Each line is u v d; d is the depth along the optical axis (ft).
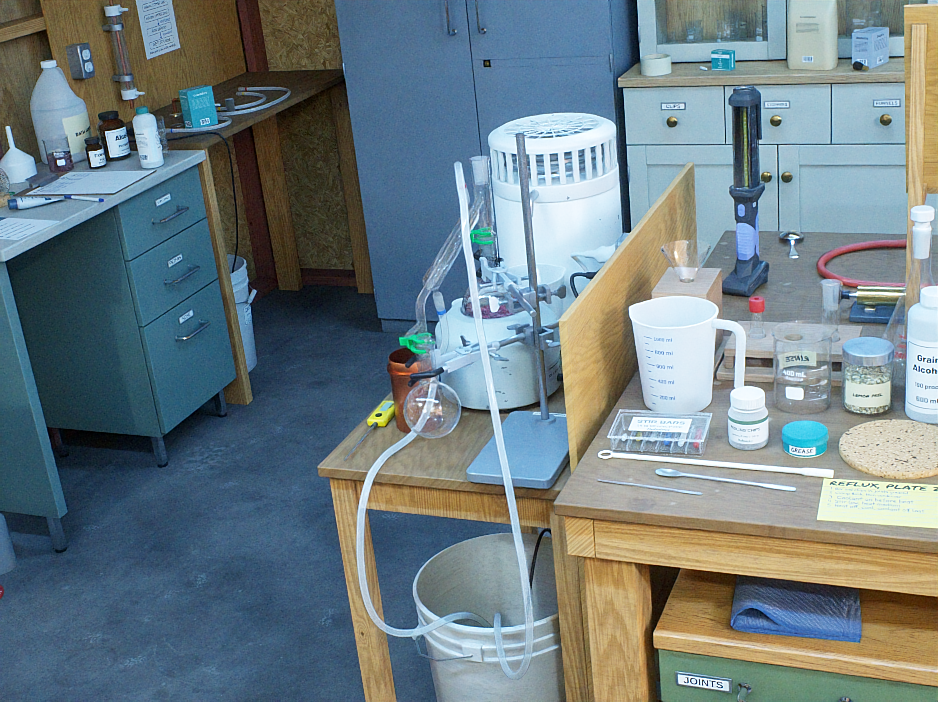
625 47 13.478
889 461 5.441
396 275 14.957
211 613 10.252
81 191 11.573
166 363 12.384
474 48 13.536
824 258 7.733
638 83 12.913
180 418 12.645
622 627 5.701
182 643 9.911
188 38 15.068
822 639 5.540
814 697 5.546
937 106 6.326
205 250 12.890
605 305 6.299
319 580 10.540
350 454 6.615
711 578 6.048
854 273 7.571
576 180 7.494
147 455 12.993
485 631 6.871
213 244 13.219
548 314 6.989
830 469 5.497
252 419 13.531
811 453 5.591
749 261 7.424
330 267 17.389
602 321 6.266
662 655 5.744
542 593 7.826
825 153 12.556
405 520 11.292
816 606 5.718
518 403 6.889
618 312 6.519
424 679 9.204
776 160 12.754
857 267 7.655
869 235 8.149
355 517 6.664
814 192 12.766
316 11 15.994
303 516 11.537
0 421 10.971
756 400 5.640
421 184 14.381
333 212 17.036
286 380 14.387
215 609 10.300
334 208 17.007
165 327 12.339
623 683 5.820
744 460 5.644
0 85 12.775
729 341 6.471
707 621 5.743
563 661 6.547
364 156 14.499
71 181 11.959
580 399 6.002
